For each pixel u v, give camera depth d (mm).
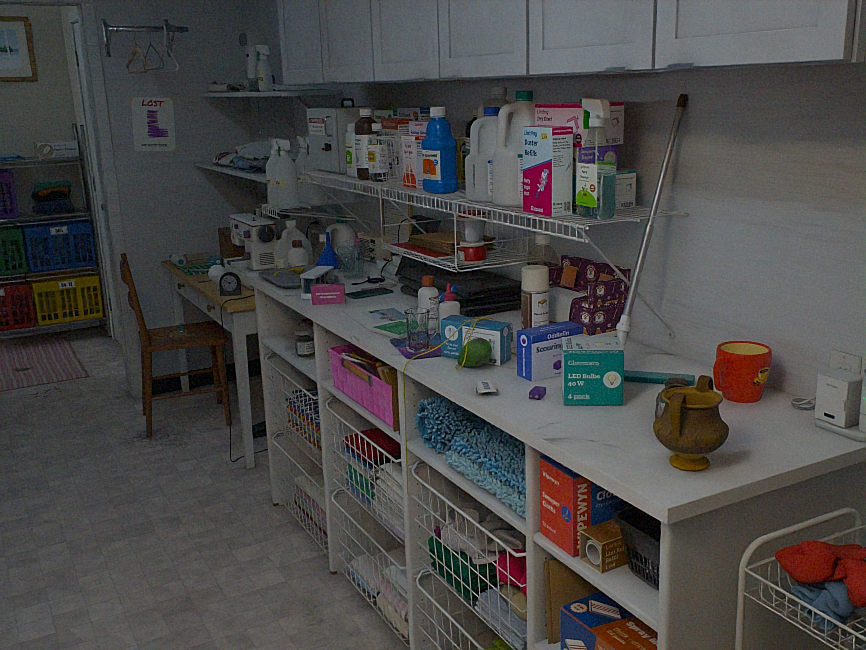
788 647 1714
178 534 3414
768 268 1943
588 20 1843
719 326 2094
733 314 2050
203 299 4240
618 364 1877
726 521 1555
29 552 3327
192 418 4614
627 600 1635
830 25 1355
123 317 4821
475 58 2228
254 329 3863
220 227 4978
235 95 4215
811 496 1651
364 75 2806
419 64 2484
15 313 5994
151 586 3065
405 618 2634
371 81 2772
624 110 2268
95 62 4497
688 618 1560
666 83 2126
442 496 2242
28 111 6028
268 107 4288
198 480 3879
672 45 1640
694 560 1536
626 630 1774
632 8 1726
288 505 3491
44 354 5822
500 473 2008
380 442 2833
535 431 1779
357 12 2795
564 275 2485
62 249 5956
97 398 4969
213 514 3564
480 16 2191
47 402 4934
